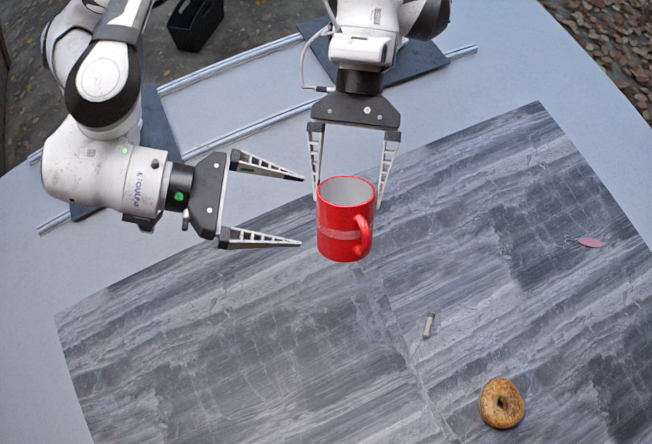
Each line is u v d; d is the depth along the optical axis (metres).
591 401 1.038
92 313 1.042
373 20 0.671
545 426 1.012
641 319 1.120
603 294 1.140
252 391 1.007
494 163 1.264
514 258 1.163
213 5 2.392
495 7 1.516
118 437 0.939
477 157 1.267
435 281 1.129
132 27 0.574
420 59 1.359
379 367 1.045
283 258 1.127
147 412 0.968
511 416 0.984
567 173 1.269
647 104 2.558
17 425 0.909
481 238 1.178
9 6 2.886
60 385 0.969
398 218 1.185
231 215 1.165
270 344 1.049
